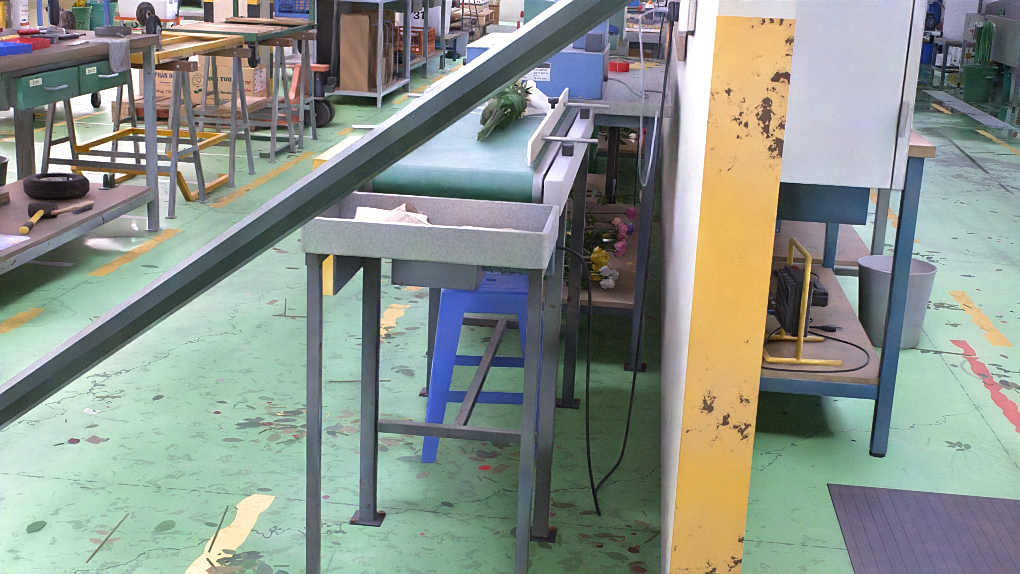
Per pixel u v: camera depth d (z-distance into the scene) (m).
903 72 2.146
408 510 3.031
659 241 5.949
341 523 2.949
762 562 2.854
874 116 2.169
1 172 5.759
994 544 2.983
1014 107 12.025
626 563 2.820
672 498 2.439
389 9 11.482
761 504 3.154
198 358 4.036
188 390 3.753
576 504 3.106
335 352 4.154
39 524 2.873
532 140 2.596
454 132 3.038
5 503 2.974
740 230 2.119
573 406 3.754
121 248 5.364
